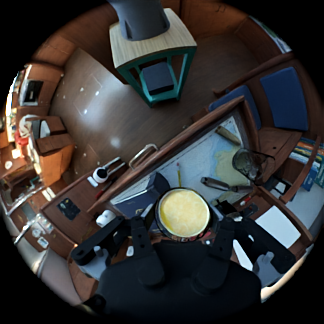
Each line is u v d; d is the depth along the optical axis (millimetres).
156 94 672
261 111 357
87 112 865
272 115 265
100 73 632
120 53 160
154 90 593
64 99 723
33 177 893
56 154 687
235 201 285
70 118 886
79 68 517
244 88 328
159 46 153
